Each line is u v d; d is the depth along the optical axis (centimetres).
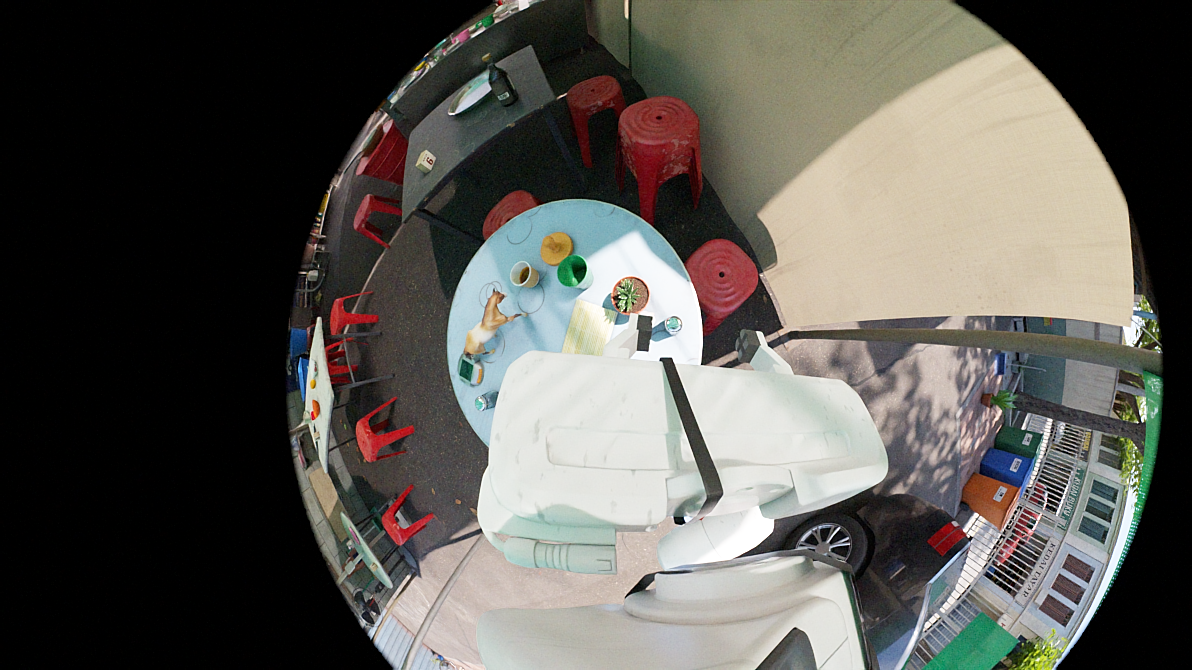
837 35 18.8
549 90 37.4
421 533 97.6
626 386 10.3
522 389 8.4
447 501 107.7
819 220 76.4
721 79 55.6
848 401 14.6
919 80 16.8
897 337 71.4
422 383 95.6
